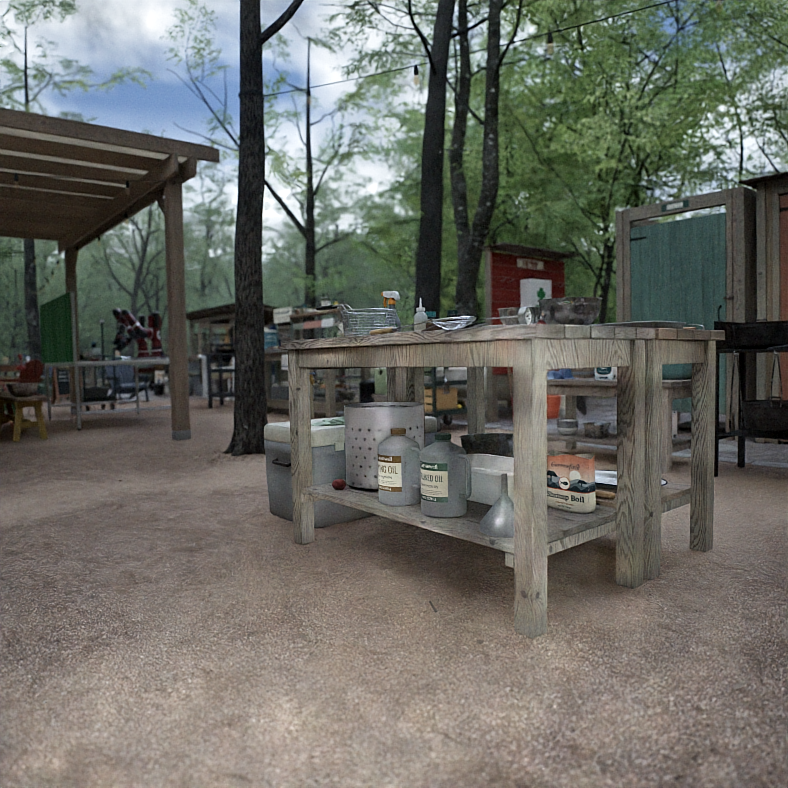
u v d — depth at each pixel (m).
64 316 7.336
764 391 5.029
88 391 9.921
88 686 1.440
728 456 4.472
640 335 1.909
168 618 1.839
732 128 11.188
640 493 1.994
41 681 1.461
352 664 1.545
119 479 4.095
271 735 1.247
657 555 2.083
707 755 1.136
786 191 4.807
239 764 1.153
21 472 4.414
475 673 1.485
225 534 2.746
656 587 1.999
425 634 1.708
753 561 2.209
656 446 2.051
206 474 4.232
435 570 2.229
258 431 5.129
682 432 5.850
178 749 1.199
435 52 10.319
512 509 1.827
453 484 2.013
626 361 1.939
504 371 7.263
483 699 1.368
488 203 10.736
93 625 1.789
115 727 1.273
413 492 2.207
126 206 6.964
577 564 2.250
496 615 1.823
